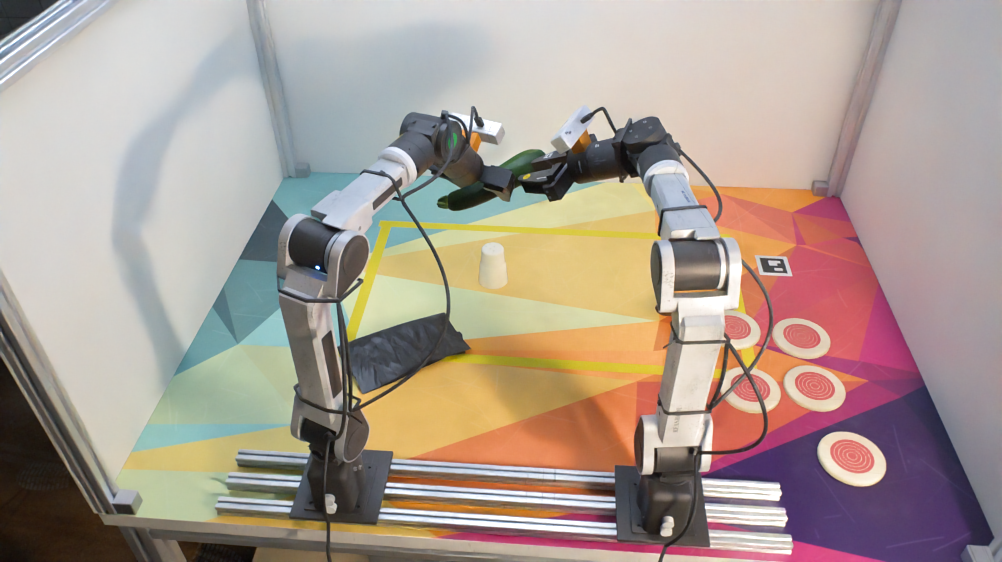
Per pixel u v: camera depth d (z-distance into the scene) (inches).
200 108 56.20
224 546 80.44
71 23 39.55
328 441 40.79
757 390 34.94
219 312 59.08
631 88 66.42
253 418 50.93
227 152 61.13
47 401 39.04
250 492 46.46
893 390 52.10
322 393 39.43
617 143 42.28
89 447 42.49
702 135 68.66
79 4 39.77
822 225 66.85
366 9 63.98
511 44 64.84
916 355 53.93
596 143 44.50
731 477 46.87
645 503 42.24
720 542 42.65
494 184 46.67
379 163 39.94
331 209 36.83
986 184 45.95
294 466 47.50
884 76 61.41
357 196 37.71
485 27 64.10
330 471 42.20
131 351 48.42
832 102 65.64
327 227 36.46
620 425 50.10
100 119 44.02
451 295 60.28
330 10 64.29
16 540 81.18
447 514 44.21
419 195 71.24
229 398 52.30
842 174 68.62
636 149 41.92
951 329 49.31
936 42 52.93
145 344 50.06
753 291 60.20
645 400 51.72
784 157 69.34
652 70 65.23
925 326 52.81
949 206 50.25
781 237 65.58
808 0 60.47
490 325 57.58
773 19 61.64
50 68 39.47
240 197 64.04
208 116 57.54
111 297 45.95
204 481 47.11
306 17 64.85
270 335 57.04
